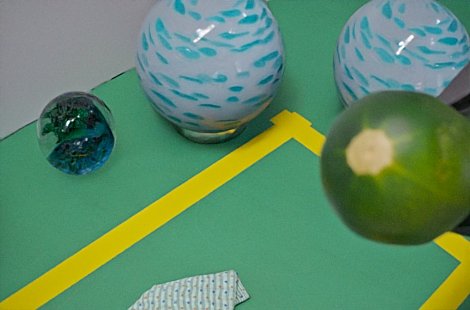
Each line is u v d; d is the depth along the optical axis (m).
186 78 0.566
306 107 0.708
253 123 0.687
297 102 0.713
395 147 0.168
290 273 0.555
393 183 0.168
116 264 0.553
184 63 0.562
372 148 0.170
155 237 0.576
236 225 0.590
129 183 0.620
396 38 0.566
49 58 0.645
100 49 0.692
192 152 0.653
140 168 0.635
